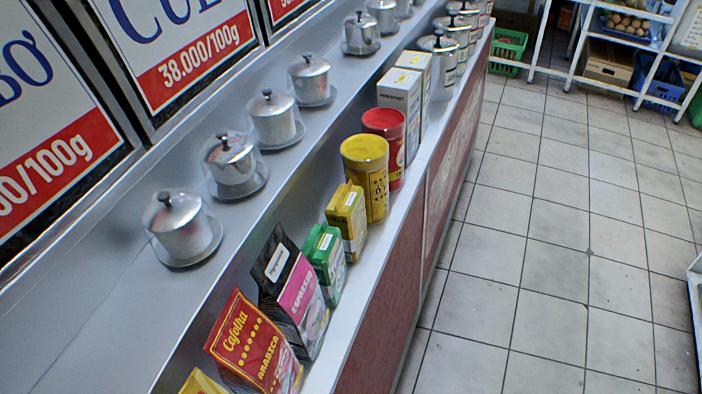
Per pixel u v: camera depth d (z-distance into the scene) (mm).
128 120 384
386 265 737
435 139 912
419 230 995
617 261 1744
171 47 408
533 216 1845
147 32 375
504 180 1971
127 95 374
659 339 1537
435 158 953
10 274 310
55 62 304
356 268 689
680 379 1447
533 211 1864
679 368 1472
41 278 334
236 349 399
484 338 1476
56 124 317
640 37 2184
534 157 2106
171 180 471
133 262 443
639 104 2496
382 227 744
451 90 1001
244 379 414
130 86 374
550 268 1682
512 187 1946
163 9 385
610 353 1484
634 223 1895
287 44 622
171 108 441
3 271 305
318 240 555
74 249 362
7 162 290
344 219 602
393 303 897
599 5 2071
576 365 1446
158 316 406
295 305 483
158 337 393
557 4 3286
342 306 646
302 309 501
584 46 2699
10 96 282
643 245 1817
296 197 582
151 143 424
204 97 483
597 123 2393
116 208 399
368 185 662
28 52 286
